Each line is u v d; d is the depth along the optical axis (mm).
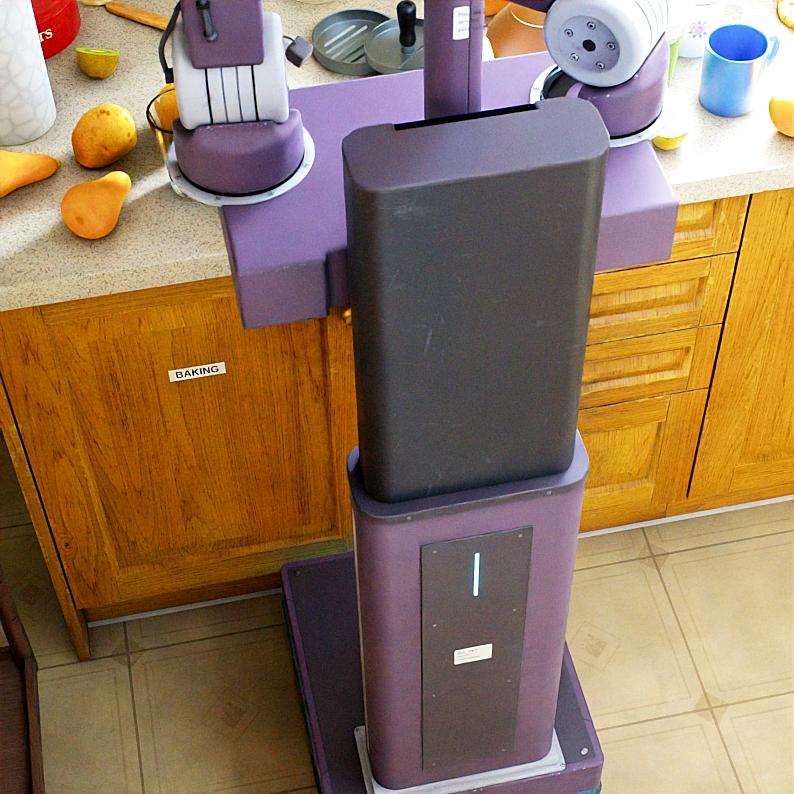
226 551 2434
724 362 2321
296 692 2532
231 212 1519
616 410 2356
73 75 2113
